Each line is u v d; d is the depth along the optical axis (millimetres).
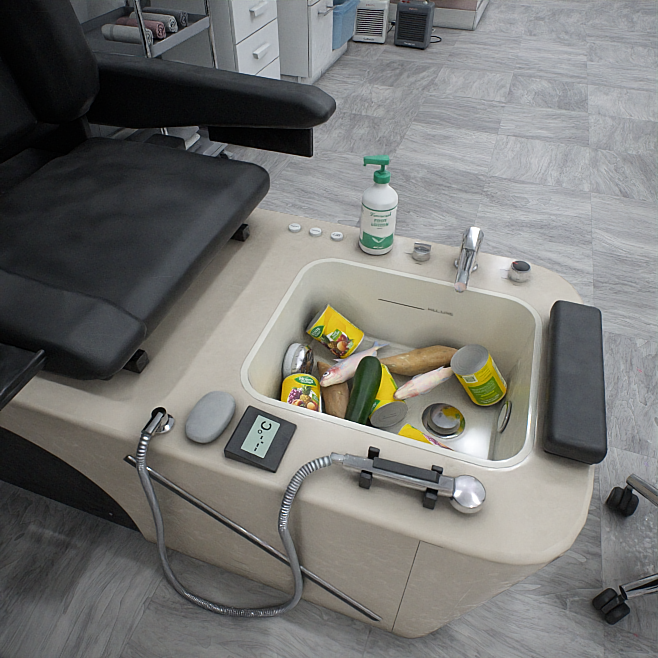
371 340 1182
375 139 2452
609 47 3452
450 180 2180
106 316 572
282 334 1007
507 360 1065
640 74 3093
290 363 1023
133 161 1051
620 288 1687
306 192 2104
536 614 996
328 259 1097
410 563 743
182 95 1084
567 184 2162
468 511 682
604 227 1937
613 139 2467
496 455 936
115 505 1025
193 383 856
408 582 789
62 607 1000
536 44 3488
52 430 856
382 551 747
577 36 3621
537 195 2098
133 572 1047
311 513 741
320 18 2652
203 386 852
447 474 741
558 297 1015
